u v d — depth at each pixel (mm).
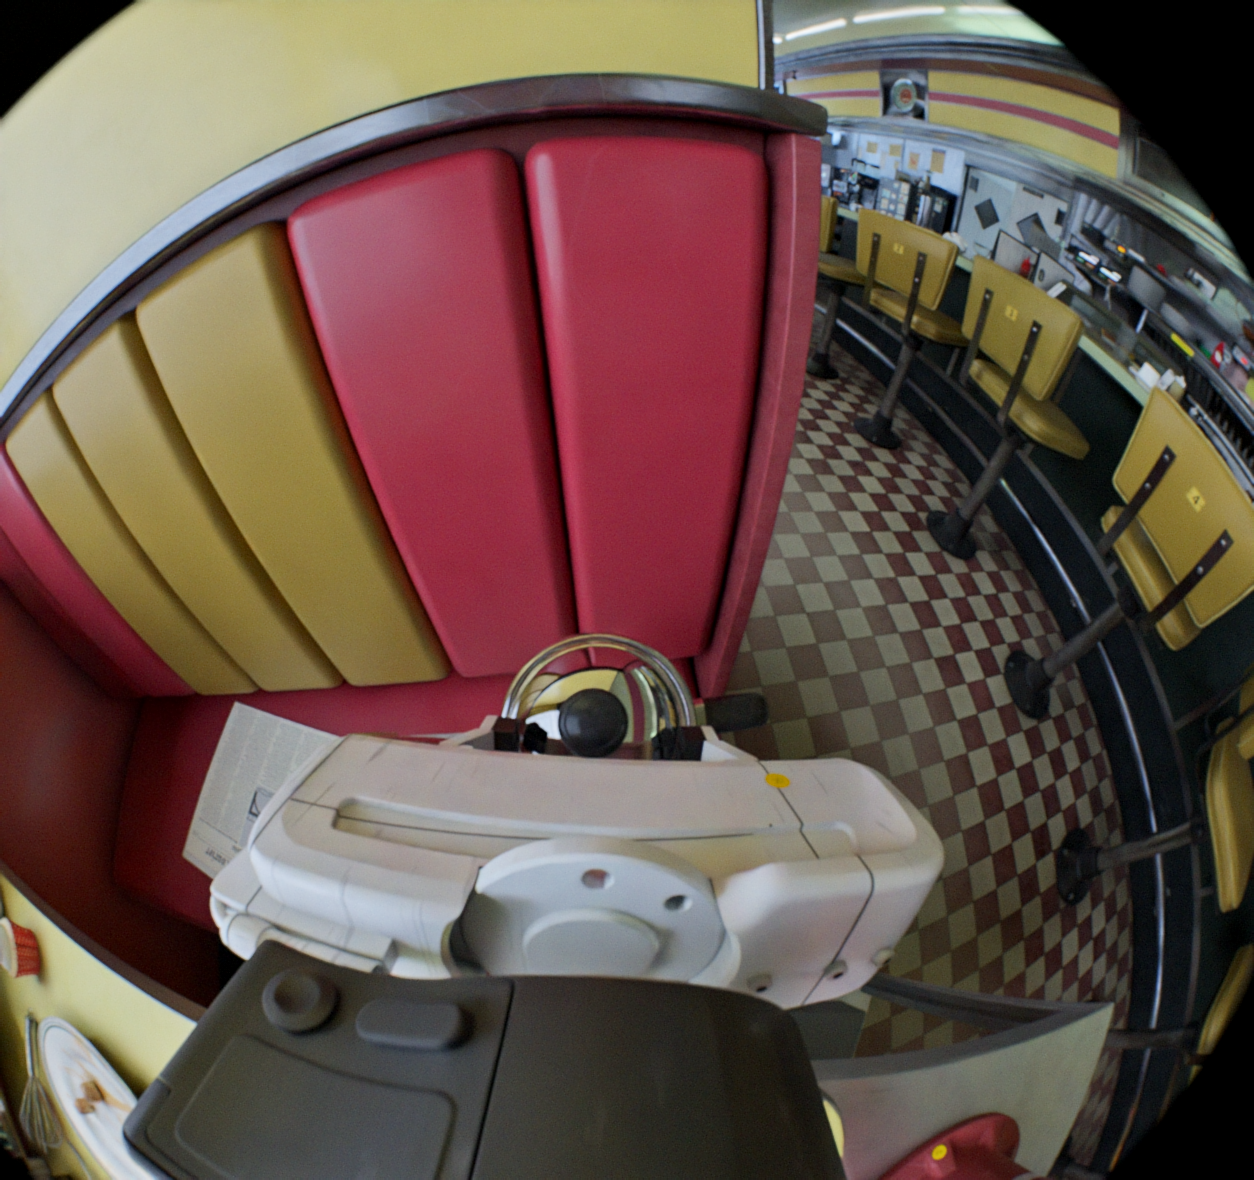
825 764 132
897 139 1537
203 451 254
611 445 297
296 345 215
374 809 110
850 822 101
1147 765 502
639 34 91
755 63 100
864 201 2392
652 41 96
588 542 366
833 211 1010
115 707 546
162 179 103
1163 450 227
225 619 404
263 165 102
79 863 365
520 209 176
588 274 203
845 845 95
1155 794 439
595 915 80
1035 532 977
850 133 2017
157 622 396
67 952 136
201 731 569
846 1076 152
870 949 73
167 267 148
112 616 379
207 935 619
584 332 233
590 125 138
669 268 199
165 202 123
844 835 99
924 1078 126
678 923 82
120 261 105
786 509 1334
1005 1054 107
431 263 189
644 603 426
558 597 416
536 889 81
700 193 160
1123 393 452
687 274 202
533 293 223
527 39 96
